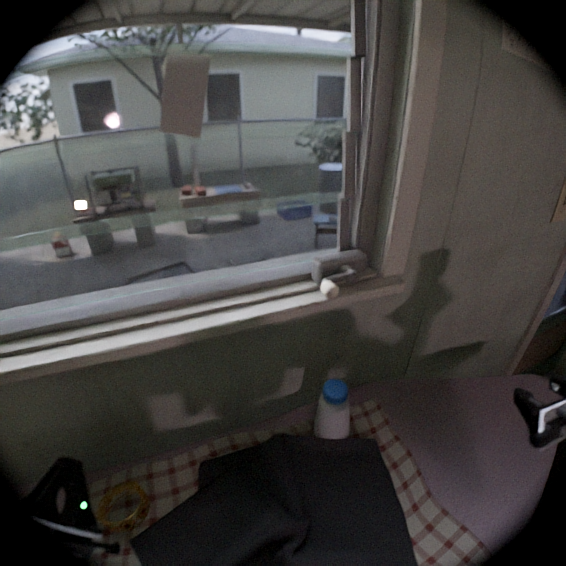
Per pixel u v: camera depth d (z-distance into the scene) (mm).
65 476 263
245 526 371
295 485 411
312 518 385
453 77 384
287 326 503
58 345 373
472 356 826
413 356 698
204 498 402
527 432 476
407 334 642
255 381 542
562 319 1293
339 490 417
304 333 526
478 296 678
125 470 439
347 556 334
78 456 482
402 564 326
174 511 390
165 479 431
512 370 998
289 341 522
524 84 431
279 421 523
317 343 551
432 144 428
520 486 396
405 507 393
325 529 372
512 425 492
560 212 641
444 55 363
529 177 545
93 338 387
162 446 543
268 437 496
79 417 442
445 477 426
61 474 260
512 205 565
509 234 608
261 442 488
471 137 446
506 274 681
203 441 490
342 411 447
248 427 513
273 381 560
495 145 472
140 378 447
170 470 444
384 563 328
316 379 604
